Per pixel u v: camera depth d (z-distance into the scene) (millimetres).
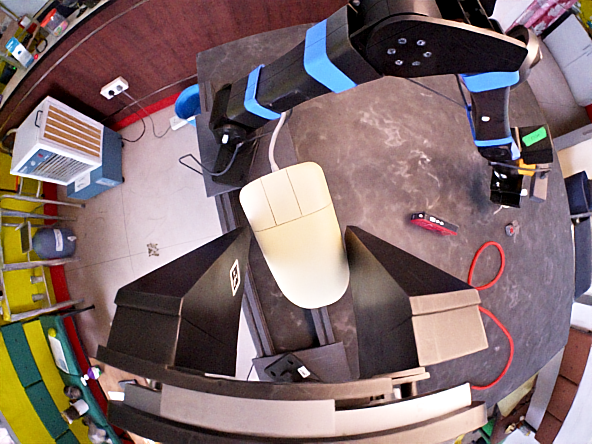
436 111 457
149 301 55
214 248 99
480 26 111
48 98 647
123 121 1368
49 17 310
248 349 1335
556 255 423
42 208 1265
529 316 421
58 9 379
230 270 103
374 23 112
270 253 131
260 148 431
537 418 675
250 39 484
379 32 112
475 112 200
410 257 85
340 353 408
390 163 457
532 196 272
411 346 52
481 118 191
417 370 78
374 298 85
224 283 93
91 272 1405
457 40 98
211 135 436
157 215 1396
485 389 416
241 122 286
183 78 1207
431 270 71
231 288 103
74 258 1343
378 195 455
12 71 593
